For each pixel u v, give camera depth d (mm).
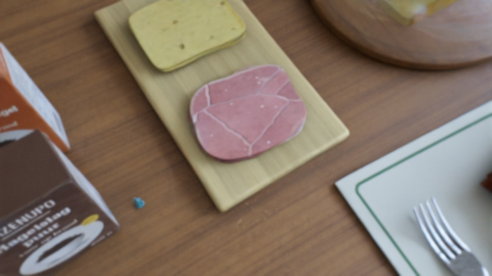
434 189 429
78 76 488
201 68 477
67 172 295
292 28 517
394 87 483
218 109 446
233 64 479
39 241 336
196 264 404
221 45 481
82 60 497
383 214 419
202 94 453
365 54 501
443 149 447
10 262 334
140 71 475
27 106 369
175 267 403
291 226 418
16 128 387
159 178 438
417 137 458
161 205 427
